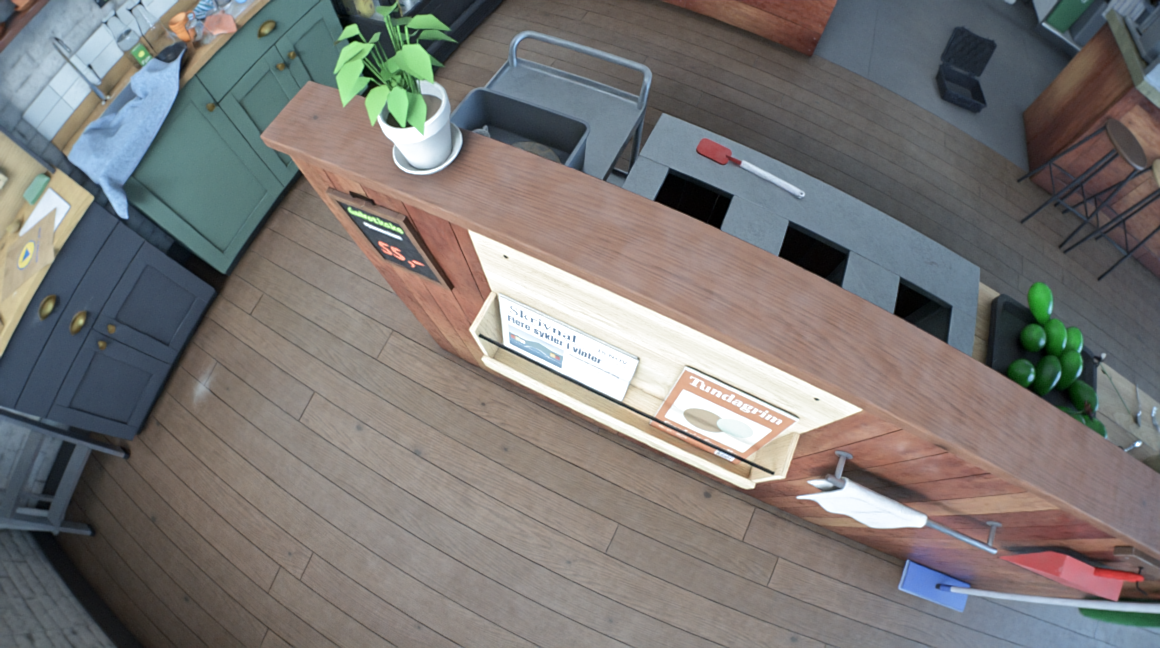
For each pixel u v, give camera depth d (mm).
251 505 1667
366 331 1925
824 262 1273
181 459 1712
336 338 1913
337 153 705
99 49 1177
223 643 1465
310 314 1947
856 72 2520
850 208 1037
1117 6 2212
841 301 628
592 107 1260
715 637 1550
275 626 1510
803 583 1610
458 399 1838
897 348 606
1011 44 2834
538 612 1580
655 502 1719
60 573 1373
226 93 1519
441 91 610
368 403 1824
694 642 1544
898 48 2645
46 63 1012
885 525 906
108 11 1141
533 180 684
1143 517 505
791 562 1639
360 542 1643
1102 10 2391
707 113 2340
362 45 488
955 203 2211
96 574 1498
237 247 1917
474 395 1844
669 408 900
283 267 2023
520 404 1836
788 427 768
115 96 1279
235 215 1840
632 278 634
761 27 2488
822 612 1570
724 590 1609
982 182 2277
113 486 1646
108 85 1278
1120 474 533
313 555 1617
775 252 992
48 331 1132
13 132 999
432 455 1764
